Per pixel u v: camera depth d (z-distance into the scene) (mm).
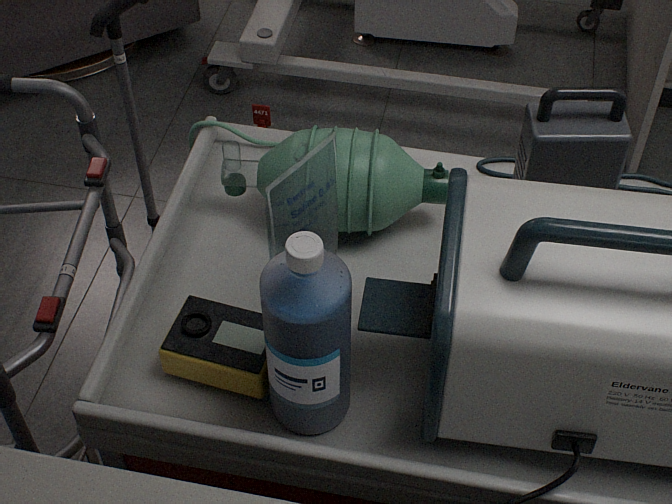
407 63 2941
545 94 1014
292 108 2794
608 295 840
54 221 2483
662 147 2681
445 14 2864
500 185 908
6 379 1294
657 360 819
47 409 2096
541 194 898
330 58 2957
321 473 964
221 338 1011
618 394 858
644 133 2490
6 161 2639
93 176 1548
